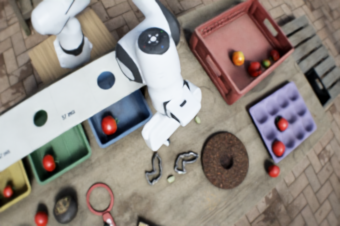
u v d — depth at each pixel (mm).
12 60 1756
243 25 1128
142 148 891
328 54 2142
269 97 1005
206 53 951
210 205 865
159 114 632
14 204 754
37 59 1118
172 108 562
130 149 883
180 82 558
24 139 688
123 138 891
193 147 921
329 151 1952
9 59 1755
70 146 849
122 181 845
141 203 833
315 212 1762
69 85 763
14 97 1673
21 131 693
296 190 1795
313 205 1778
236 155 912
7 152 666
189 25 1087
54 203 783
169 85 524
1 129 683
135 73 535
